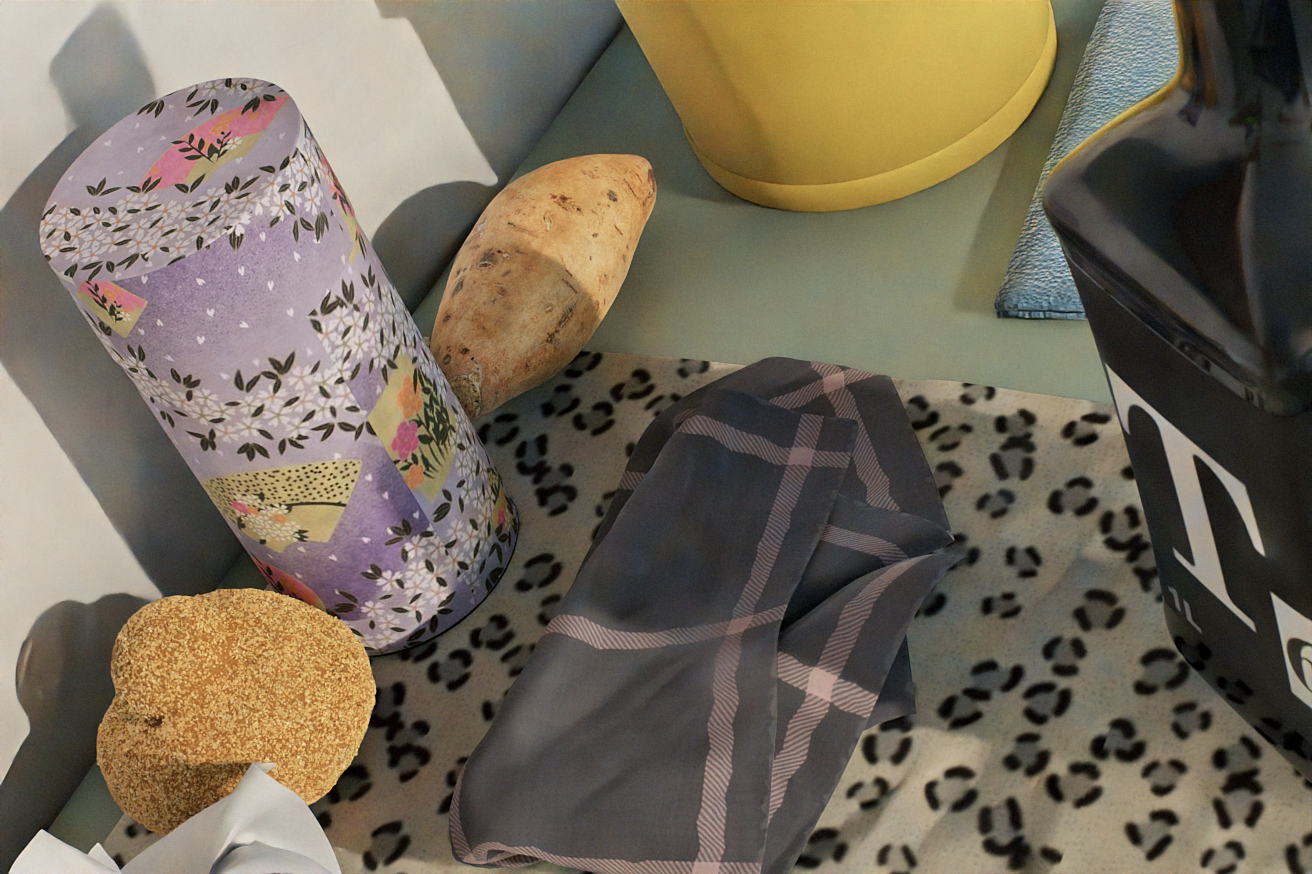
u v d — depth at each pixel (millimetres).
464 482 702
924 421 705
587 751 636
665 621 667
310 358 643
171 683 659
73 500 717
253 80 654
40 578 711
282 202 619
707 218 807
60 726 729
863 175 773
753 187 794
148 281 611
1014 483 678
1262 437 476
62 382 704
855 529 672
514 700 650
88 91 689
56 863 601
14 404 689
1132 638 626
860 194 778
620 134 856
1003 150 778
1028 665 633
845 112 752
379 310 662
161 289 613
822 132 760
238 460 660
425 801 672
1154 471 549
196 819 646
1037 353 711
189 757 660
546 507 738
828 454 706
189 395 643
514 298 744
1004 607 649
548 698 650
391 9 800
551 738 642
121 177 645
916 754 626
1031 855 592
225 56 736
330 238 638
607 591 674
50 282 693
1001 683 632
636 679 651
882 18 727
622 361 771
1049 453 681
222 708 661
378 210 816
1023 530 665
